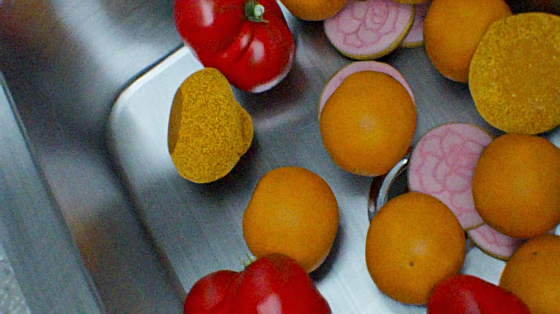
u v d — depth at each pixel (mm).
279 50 560
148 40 601
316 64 609
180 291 565
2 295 405
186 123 534
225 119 532
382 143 510
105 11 550
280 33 562
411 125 521
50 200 417
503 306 433
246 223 517
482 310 434
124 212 556
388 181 567
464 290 448
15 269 406
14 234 412
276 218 502
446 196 543
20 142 432
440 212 493
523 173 471
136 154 609
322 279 553
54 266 403
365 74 526
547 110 487
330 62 607
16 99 452
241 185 586
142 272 507
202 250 574
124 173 605
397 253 485
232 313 479
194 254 574
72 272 401
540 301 459
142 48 604
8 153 431
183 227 582
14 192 422
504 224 485
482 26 524
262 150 592
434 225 485
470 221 535
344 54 597
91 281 400
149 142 610
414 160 556
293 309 465
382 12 592
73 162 499
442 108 580
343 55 607
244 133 566
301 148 588
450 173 548
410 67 595
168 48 623
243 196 583
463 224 535
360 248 556
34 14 504
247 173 588
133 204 592
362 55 587
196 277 568
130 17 570
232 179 589
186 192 591
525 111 489
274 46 558
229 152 539
